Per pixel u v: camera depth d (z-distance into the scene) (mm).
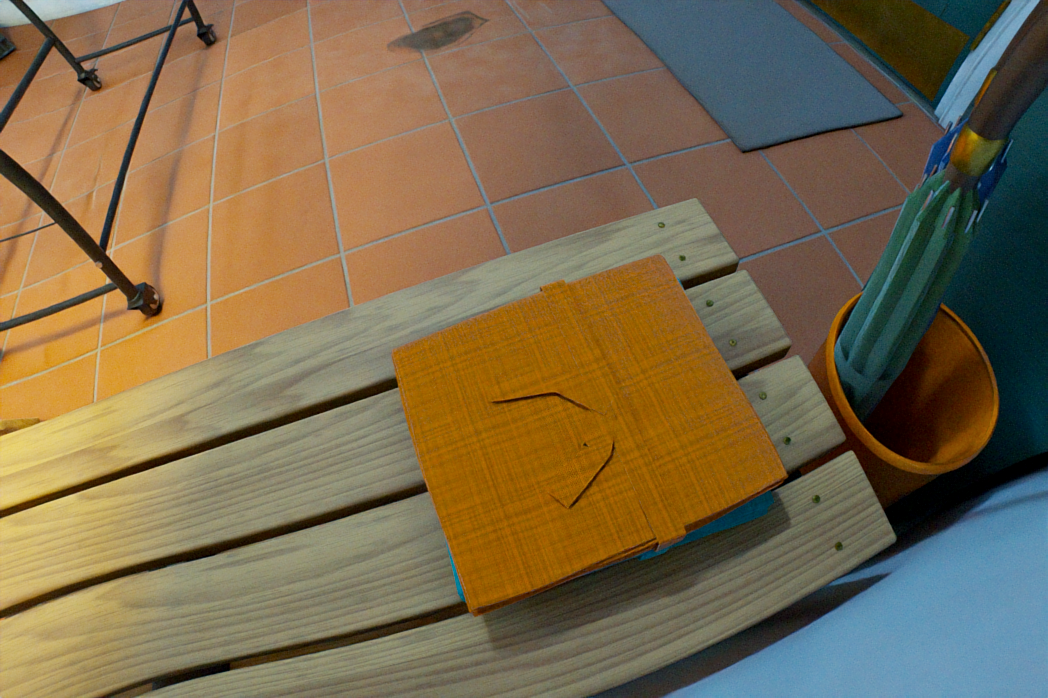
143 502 408
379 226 1149
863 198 1106
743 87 1310
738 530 371
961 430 464
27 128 1594
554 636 346
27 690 336
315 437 432
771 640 379
